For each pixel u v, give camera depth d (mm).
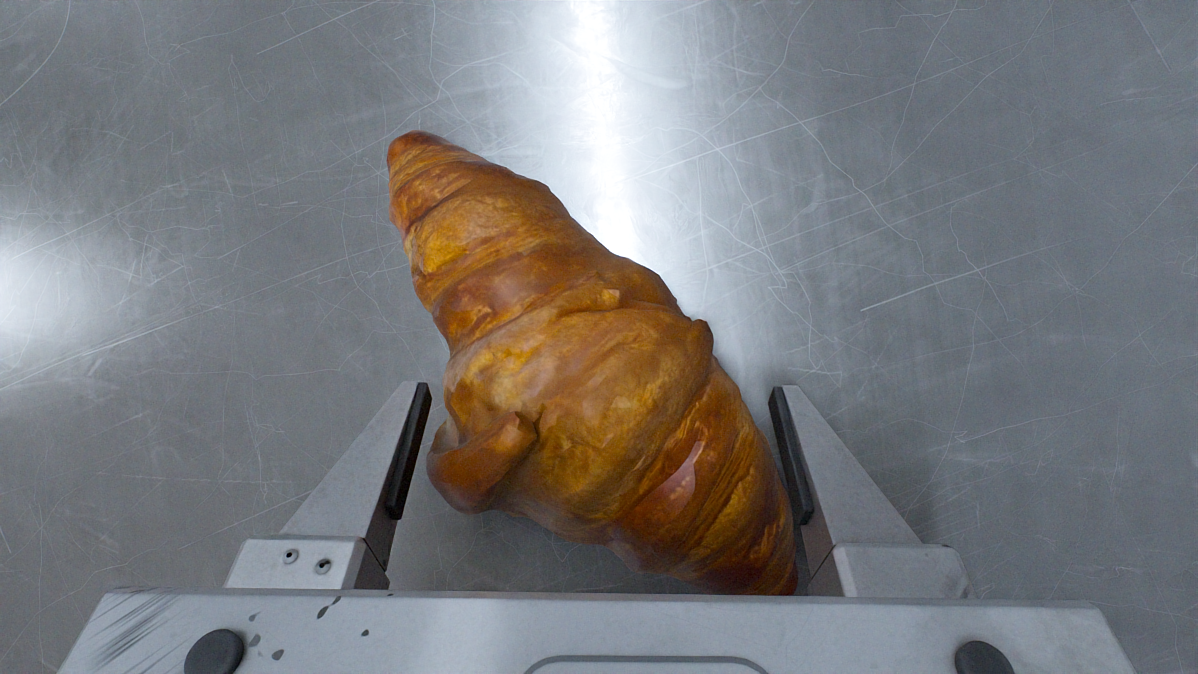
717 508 124
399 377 176
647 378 114
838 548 103
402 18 175
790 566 145
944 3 155
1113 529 151
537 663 70
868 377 159
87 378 190
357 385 178
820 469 118
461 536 174
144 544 188
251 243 182
